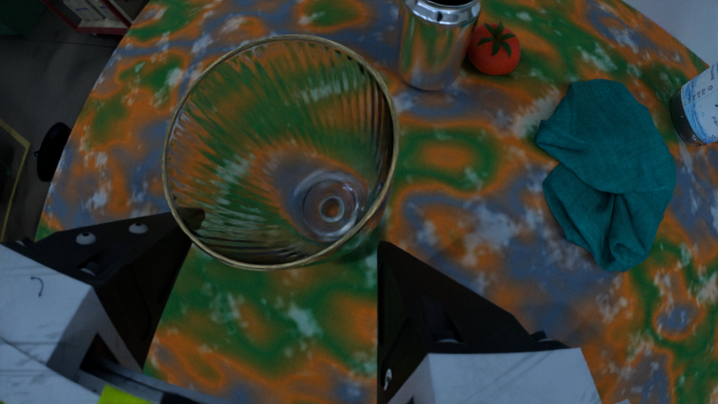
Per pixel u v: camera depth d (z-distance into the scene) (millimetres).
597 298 250
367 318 272
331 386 262
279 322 278
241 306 284
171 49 356
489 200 281
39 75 1633
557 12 316
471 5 194
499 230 275
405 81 312
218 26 354
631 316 239
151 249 76
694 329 217
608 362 233
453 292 85
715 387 189
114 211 319
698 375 201
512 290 263
